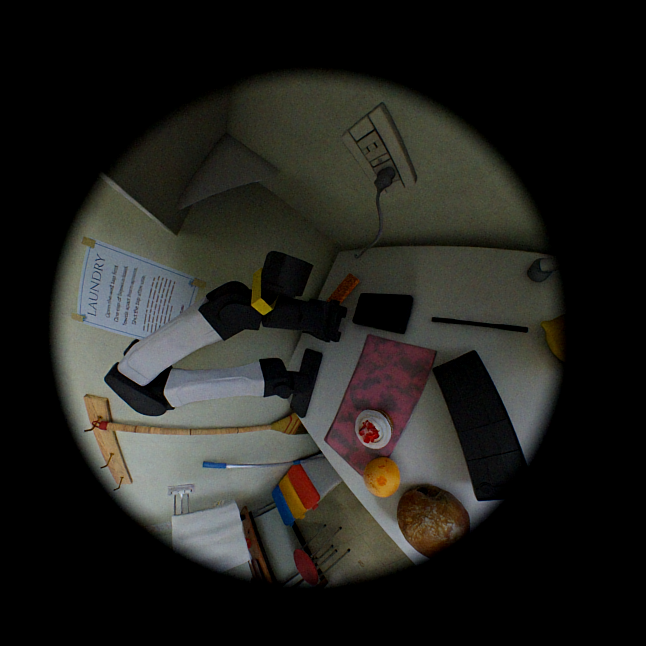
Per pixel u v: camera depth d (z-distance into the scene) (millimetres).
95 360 177
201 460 450
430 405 165
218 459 505
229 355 405
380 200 217
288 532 887
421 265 229
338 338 259
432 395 168
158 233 206
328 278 448
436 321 188
